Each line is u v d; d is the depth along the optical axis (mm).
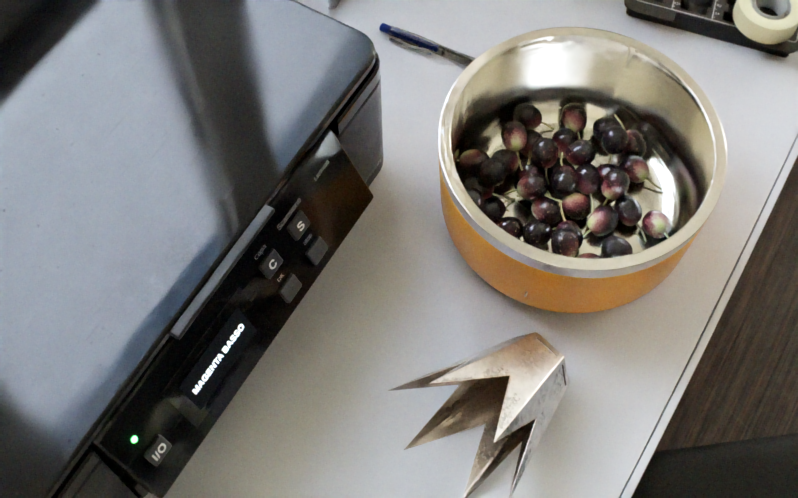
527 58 769
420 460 707
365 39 692
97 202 634
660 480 998
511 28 881
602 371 737
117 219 629
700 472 1002
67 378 581
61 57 687
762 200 801
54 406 573
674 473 1001
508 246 674
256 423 720
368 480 701
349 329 753
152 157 649
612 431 716
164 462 622
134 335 593
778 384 1529
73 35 696
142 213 631
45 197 636
